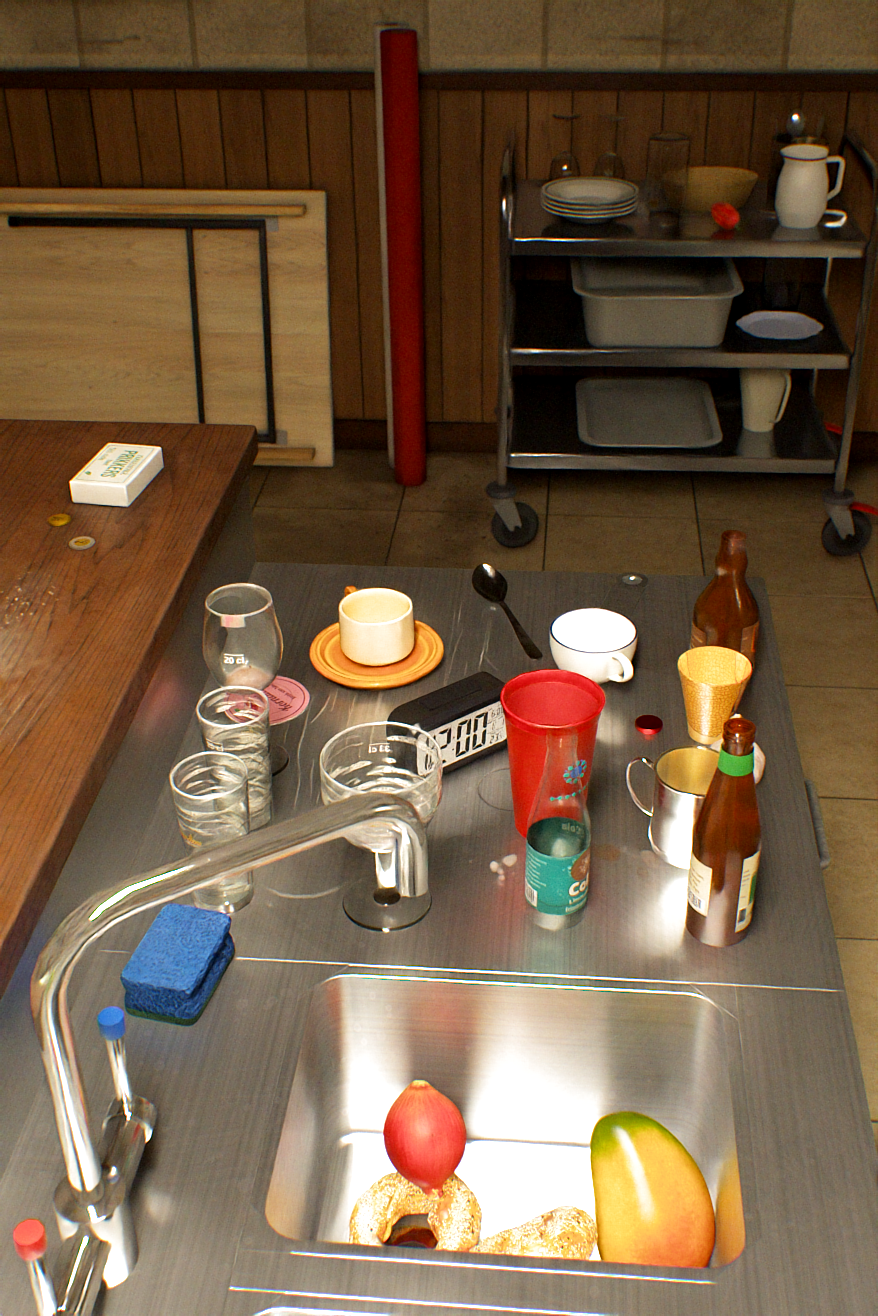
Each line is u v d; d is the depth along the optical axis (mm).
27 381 4192
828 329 3598
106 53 3801
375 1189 1246
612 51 3689
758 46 3652
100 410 4207
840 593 3564
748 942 1258
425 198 3917
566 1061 1264
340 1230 1253
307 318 4046
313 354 4085
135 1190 1052
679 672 1470
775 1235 1013
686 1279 986
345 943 1264
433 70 3753
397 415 4004
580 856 1235
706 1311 965
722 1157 1158
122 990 1220
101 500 1582
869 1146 1075
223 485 1627
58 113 3885
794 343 3525
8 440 1738
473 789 1446
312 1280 988
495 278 4015
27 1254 854
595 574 1811
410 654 1640
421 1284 985
